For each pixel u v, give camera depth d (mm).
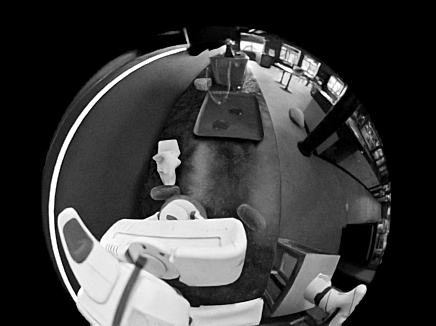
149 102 222
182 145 329
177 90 338
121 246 82
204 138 327
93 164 120
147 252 82
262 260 263
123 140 193
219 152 315
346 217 994
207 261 75
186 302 52
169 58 132
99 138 114
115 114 126
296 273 340
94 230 133
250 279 257
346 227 868
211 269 79
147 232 112
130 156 238
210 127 328
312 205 1109
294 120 1222
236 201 292
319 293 203
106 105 83
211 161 312
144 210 306
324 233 1029
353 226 694
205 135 306
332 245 973
